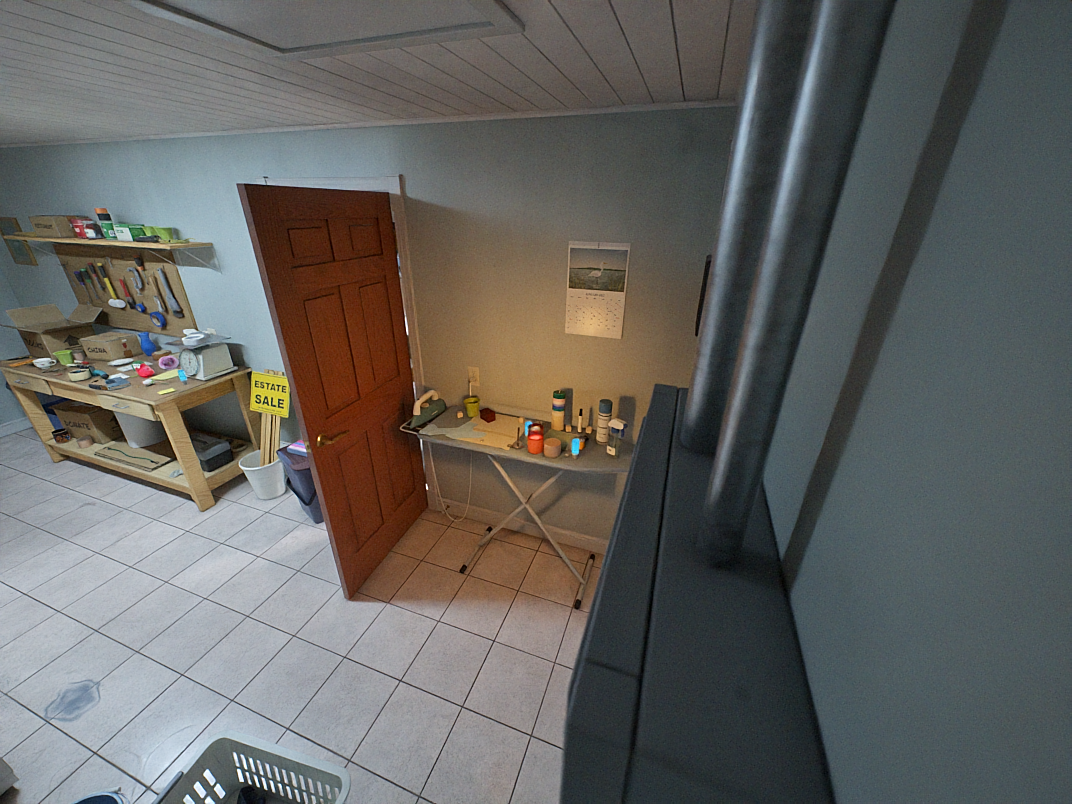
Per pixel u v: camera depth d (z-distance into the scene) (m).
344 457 2.020
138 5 0.813
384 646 1.982
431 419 2.249
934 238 0.135
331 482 1.952
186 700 1.756
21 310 3.072
